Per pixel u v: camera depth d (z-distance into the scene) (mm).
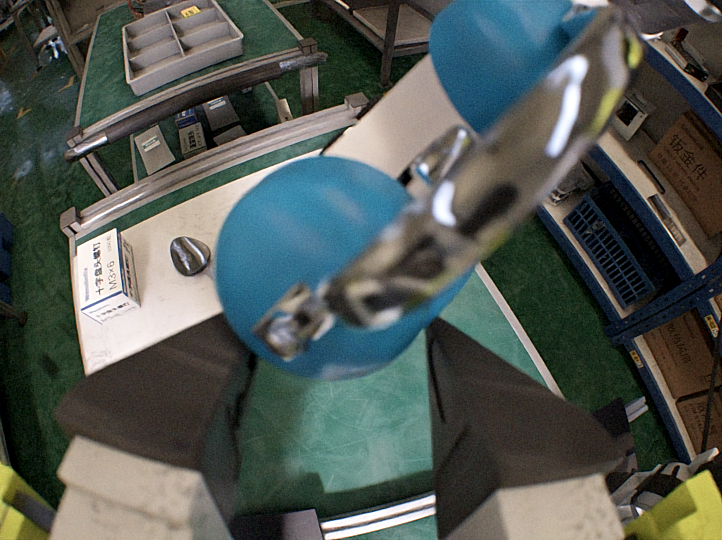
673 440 1066
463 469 60
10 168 1564
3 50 2547
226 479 56
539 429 55
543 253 1514
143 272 392
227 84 490
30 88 1980
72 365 1127
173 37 636
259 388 349
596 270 1358
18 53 2392
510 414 59
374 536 289
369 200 57
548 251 1521
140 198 438
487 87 57
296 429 334
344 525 280
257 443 323
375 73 2000
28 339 1137
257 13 692
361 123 81
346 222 55
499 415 59
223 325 78
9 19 2622
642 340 1226
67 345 1160
